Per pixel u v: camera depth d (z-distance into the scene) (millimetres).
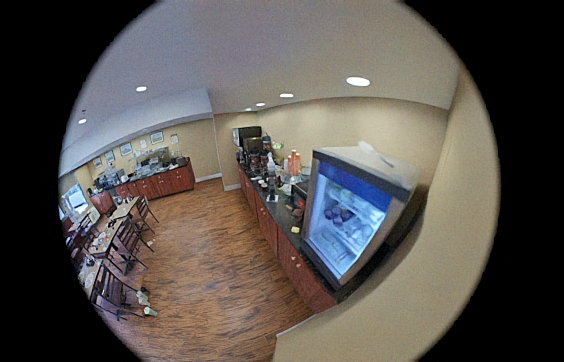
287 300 1199
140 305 606
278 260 1737
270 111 2283
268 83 712
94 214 1316
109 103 485
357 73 386
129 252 928
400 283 119
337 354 59
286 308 1105
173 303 886
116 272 764
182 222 2286
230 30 159
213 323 832
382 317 77
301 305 1131
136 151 2317
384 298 127
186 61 686
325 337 145
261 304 1146
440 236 84
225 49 248
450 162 150
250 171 2393
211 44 201
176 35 295
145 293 775
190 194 3296
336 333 134
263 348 653
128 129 1189
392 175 345
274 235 1504
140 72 449
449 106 193
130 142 2188
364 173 389
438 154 374
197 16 77
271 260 1736
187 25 253
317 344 127
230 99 1152
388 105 592
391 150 688
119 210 1299
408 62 149
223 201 3051
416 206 568
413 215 592
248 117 2912
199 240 1948
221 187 3678
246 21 136
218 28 140
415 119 455
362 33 131
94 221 1255
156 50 327
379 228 359
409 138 537
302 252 949
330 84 641
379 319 78
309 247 848
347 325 140
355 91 671
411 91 320
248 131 2676
